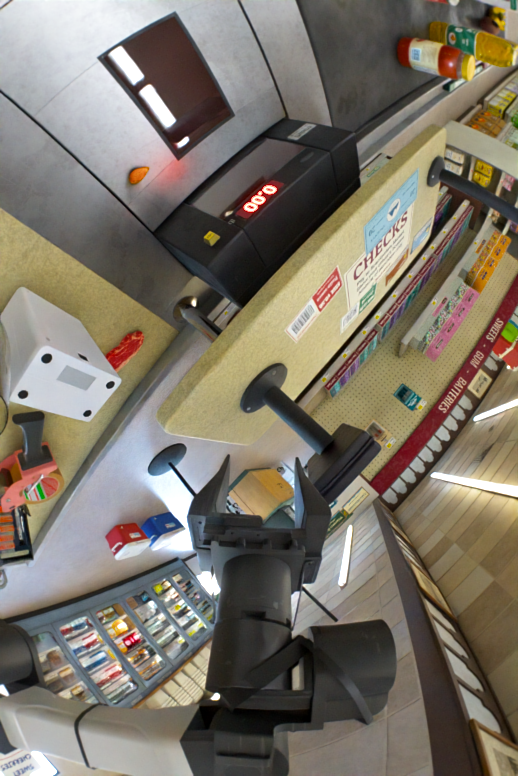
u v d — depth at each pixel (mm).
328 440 368
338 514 10156
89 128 204
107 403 525
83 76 151
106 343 437
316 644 137
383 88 377
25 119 149
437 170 318
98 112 196
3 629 161
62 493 584
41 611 2907
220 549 207
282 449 6070
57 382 249
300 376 510
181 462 3039
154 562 5343
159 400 2080
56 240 274
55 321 280
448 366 1509
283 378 432
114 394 525
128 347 465
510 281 1418
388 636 133
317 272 319
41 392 241
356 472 282
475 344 1464
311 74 291
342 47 261
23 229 234
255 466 5425
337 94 347
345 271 365
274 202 308
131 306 427
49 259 283
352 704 112
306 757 1044
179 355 549
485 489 4230
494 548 2772
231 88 259
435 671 1156
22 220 226
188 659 3907
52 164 207
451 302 1397
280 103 315
